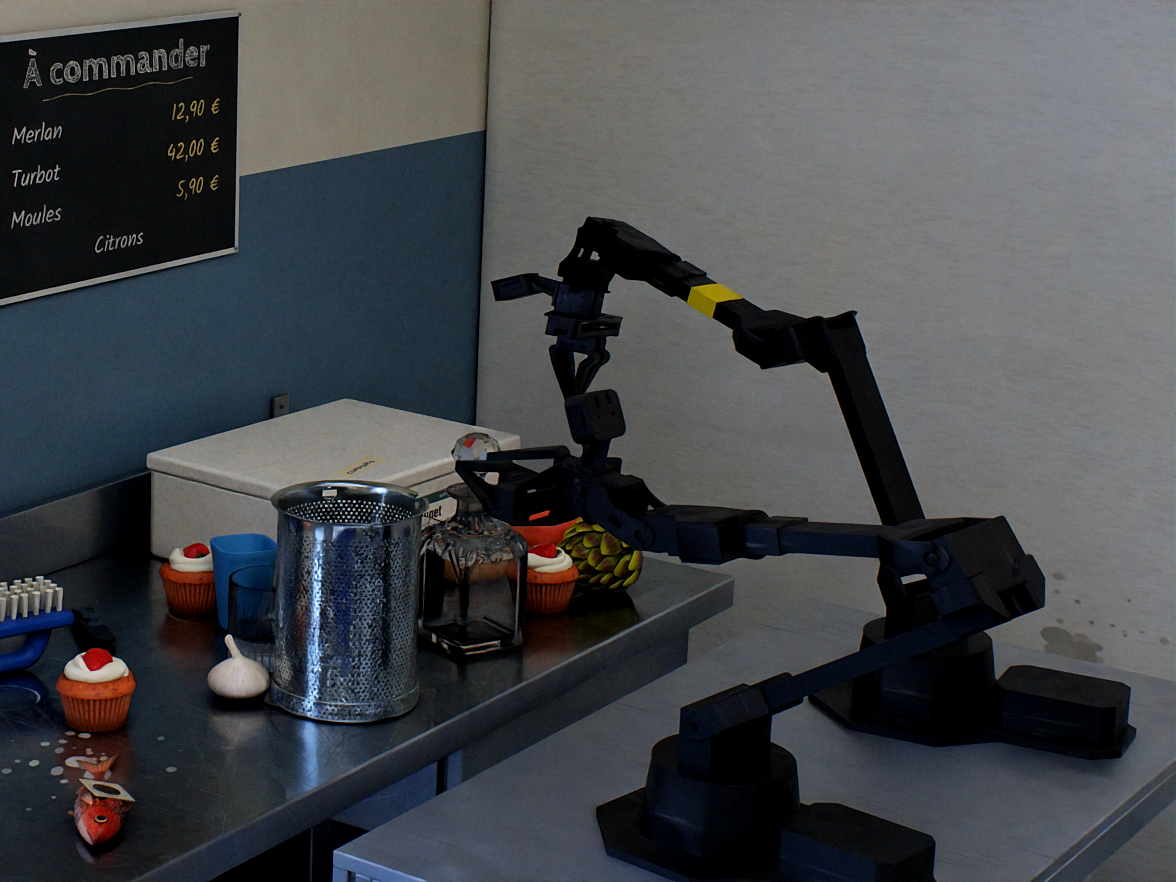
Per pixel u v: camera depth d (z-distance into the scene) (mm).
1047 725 2451
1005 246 3011
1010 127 2985
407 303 3350
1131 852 3031
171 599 2703
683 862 2164
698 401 3298
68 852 2103
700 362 3287
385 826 2250
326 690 2475
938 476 3109
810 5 3117
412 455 2872
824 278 3161
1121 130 2905
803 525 2132
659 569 2866
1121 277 2932
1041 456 3024
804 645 2729
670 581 2824
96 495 2867
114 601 2734
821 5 3108
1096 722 2426
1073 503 3009
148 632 2638
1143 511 2958
